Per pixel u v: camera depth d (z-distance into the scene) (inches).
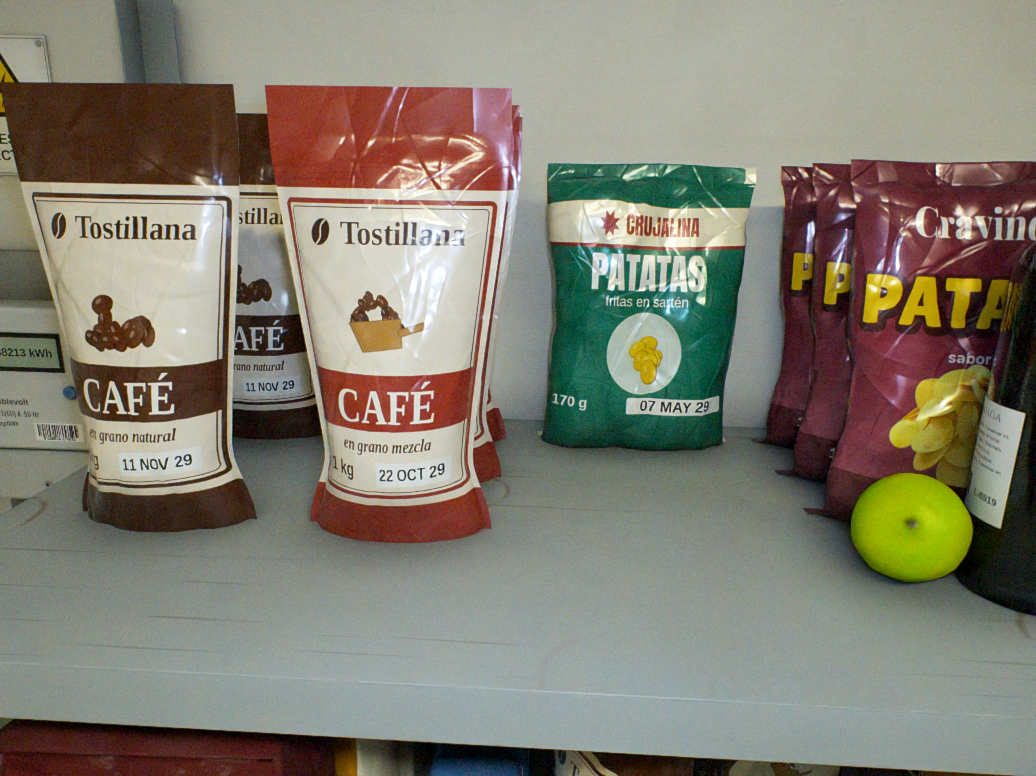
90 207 17.48
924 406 18.42
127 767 16.97
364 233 17.12
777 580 17.46
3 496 30.04
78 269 17.65
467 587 16.90
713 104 26.45
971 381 18.12
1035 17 25.11
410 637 15.00
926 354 18.27
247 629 15.17
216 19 26.63
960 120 26.13
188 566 17.59
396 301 17.24
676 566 18.02
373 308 17.31
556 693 13.49
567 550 18.71
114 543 18.64
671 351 24.60
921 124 26.24
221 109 17.15
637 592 16.83
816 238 21.47
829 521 20.64
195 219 17.51
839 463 20.03
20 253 28.95
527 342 29.26
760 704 13.30
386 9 26.21
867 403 19.20
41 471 29.60
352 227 17.16
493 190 17.40
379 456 17.79
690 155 26.98
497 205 17.56
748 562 18.28
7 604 15.89
